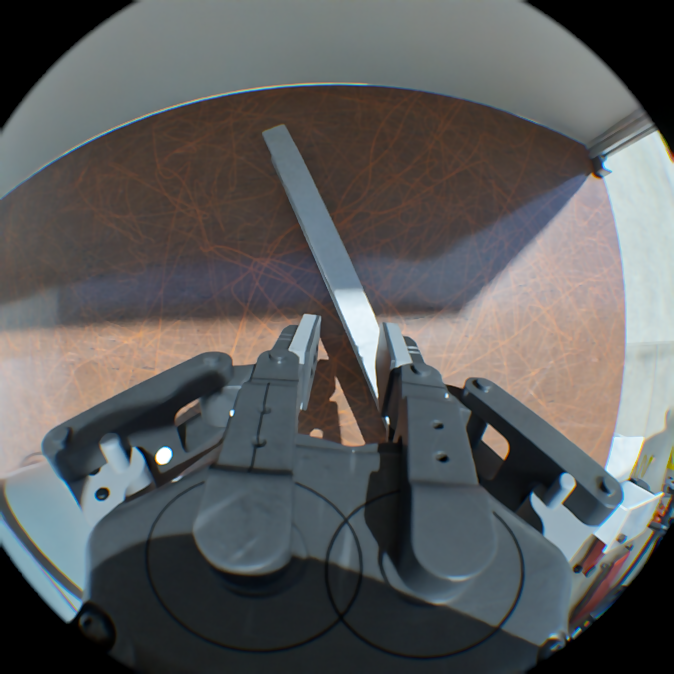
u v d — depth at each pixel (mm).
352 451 55
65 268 197
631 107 91
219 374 75
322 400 202
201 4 80
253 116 193
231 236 197
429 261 199
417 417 56
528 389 203
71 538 99
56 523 98
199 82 166
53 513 103
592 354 202
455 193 196
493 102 184
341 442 203
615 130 134
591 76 91
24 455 206
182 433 77
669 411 957
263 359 83
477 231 198
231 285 199
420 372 81
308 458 52
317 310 200
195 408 202
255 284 199
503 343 201
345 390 202
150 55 114
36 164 177
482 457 77
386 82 186
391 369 92
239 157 195
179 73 148
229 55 142
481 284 199
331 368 201
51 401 202
